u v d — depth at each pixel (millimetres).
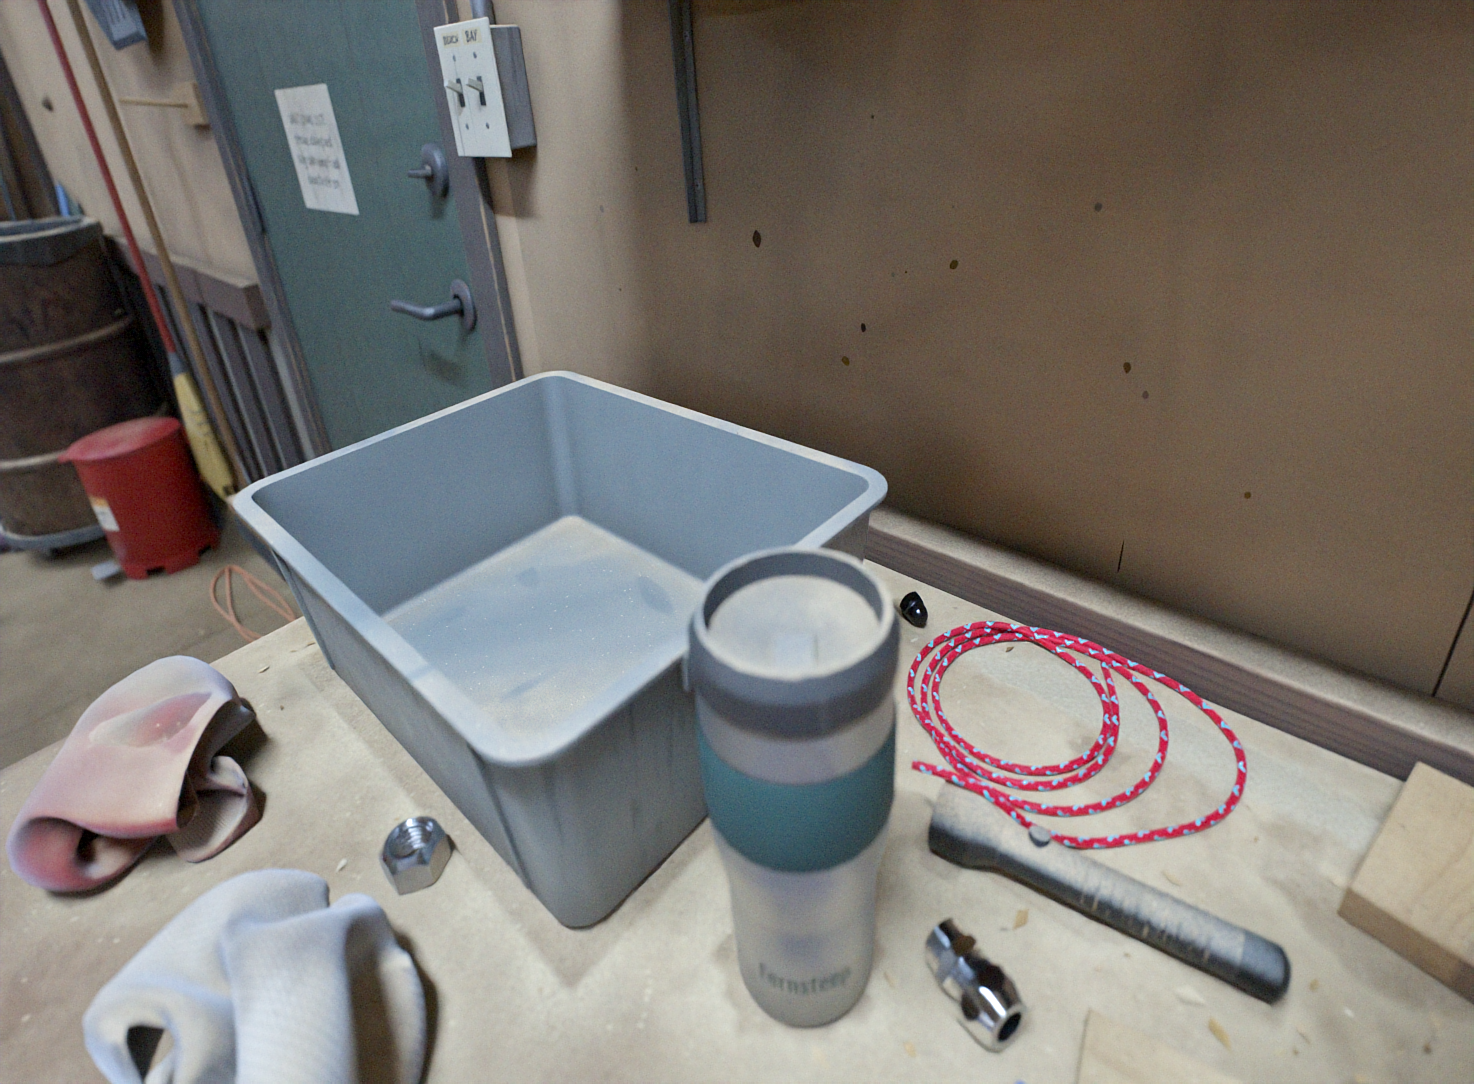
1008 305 540
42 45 2554
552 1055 345
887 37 535
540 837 352
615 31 714
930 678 532
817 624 295
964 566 597
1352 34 373
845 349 653
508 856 412
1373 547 438
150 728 464
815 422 706
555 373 714
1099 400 518
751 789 278
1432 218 375
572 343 943
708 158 687
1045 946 369
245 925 322
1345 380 421
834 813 279
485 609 636
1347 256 403
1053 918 381
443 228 1079
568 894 374
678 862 424
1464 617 423
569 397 709
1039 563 583
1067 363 525
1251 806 426
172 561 2568
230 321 2027
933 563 618
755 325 717
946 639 560
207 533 2661
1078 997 348
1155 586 535
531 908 407
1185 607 525
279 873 368
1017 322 540
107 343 2594
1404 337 398
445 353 1212
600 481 710
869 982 361
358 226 1279
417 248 1156
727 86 646
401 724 473
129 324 2698
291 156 1379
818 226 630
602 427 685
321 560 591
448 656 587
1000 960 365
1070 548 570
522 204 916
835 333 655
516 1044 350
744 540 592
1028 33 472
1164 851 407
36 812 411
